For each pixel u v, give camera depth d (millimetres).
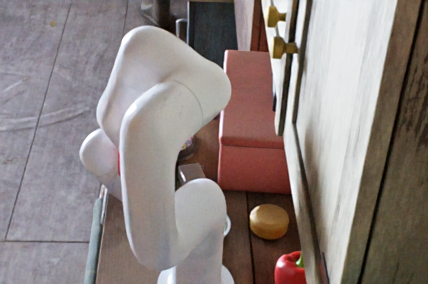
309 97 902
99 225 1787
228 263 1373
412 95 559
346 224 656
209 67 994
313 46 881
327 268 737
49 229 2668
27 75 3458
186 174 1524
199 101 956
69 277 2493
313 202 861
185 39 3786
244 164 1488
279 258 1389
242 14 2045
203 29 2489
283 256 1307
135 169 944
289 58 1002
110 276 1335
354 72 667
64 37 3749
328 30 791
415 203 623
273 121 1496
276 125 1084
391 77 550
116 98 1053
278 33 1199
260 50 1803
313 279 812
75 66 3538
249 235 1436
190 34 2500
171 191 960
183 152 1593
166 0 3733
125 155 947
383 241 649
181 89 949
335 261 699
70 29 3816
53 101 3301
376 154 593
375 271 671
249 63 1668
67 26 3839
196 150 1636
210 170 1583
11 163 2950
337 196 696
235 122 1488
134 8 4027
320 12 840
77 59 3589
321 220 810
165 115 917
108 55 3630
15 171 2913
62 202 2783
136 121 916
